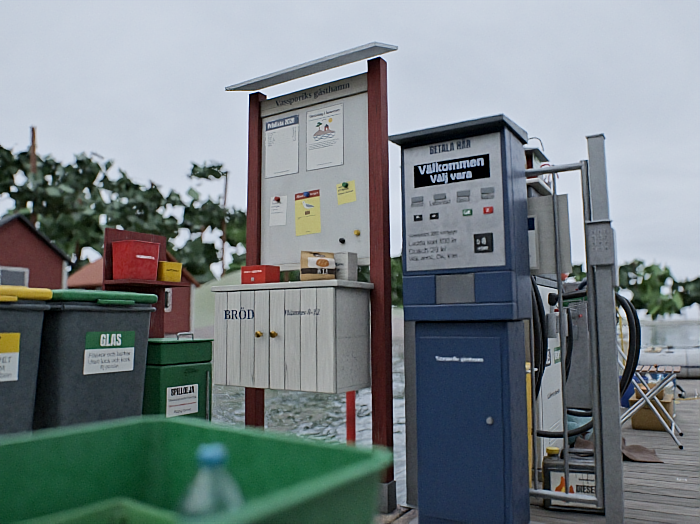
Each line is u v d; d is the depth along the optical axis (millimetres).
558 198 2213
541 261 2227
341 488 657
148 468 1020
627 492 2481
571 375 4589
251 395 2722
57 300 2145
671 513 2190
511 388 1932
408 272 2117
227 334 2451
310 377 2200
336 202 2595
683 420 4162
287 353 2270
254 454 907
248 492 898
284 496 576
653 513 2194
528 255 2140
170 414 2632
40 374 2187
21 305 1971
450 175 2059
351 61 2660
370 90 2518
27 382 1994
